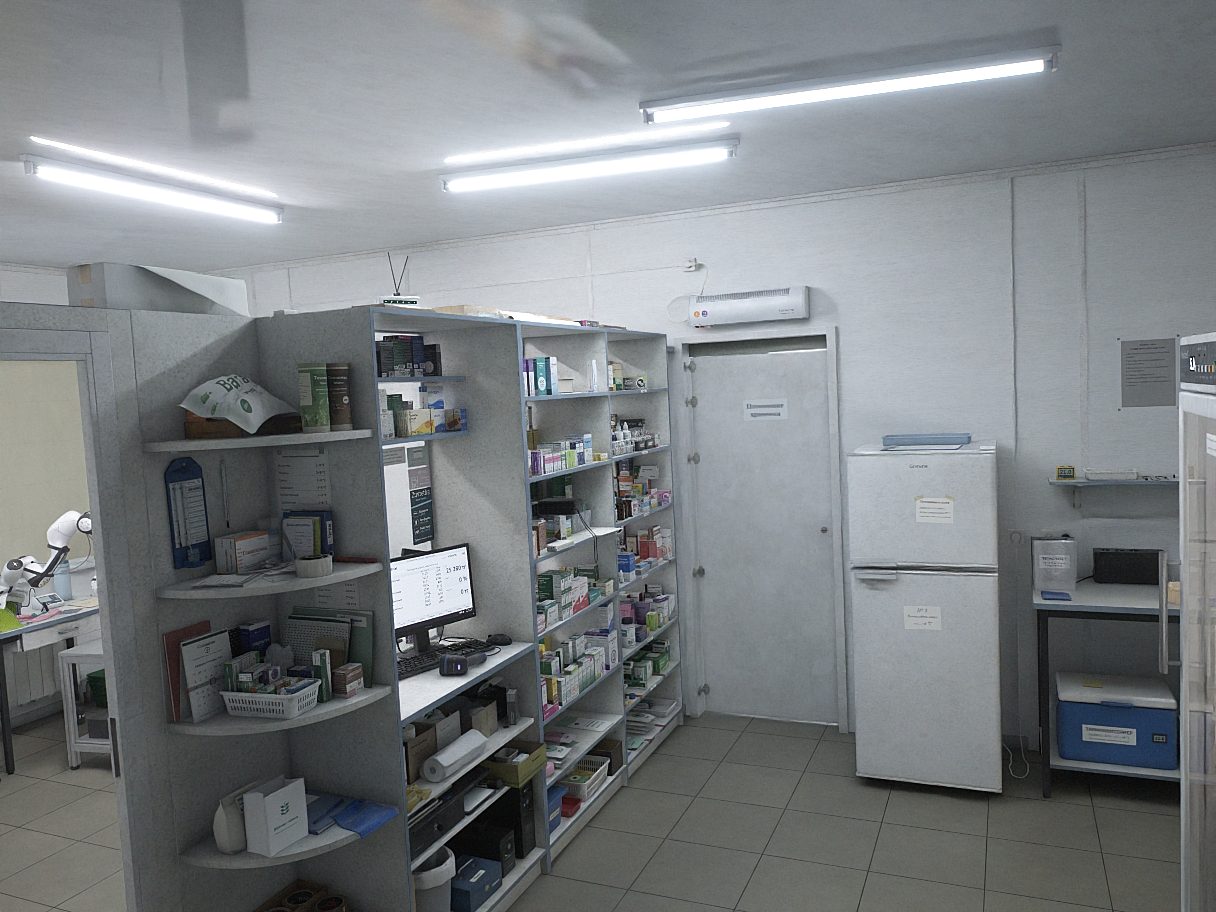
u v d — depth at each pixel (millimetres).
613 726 4107
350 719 2740
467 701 3325
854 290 4560
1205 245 3961
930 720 3962
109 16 2120
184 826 2485
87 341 2239
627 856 3611
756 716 5040
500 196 4296
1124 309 4103
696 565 5081
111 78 2516
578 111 3035
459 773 3001
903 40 2532
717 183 4250
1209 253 3957
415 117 3010
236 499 2672
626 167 3608
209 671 2488
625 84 2786
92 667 5929
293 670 2592
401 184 3952
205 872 2547
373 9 2156
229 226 4686
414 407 5659
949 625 3897
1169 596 3749
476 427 3460
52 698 5678
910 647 3969
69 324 2205
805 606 4860
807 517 4815
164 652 2432
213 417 2380
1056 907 3126
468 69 2589
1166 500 4102
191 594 2370
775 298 4606
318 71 2544
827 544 4785
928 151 3832
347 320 2617
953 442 4166
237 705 2461
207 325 2586
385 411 3071
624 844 3706
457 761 2995
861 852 3551
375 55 2447
